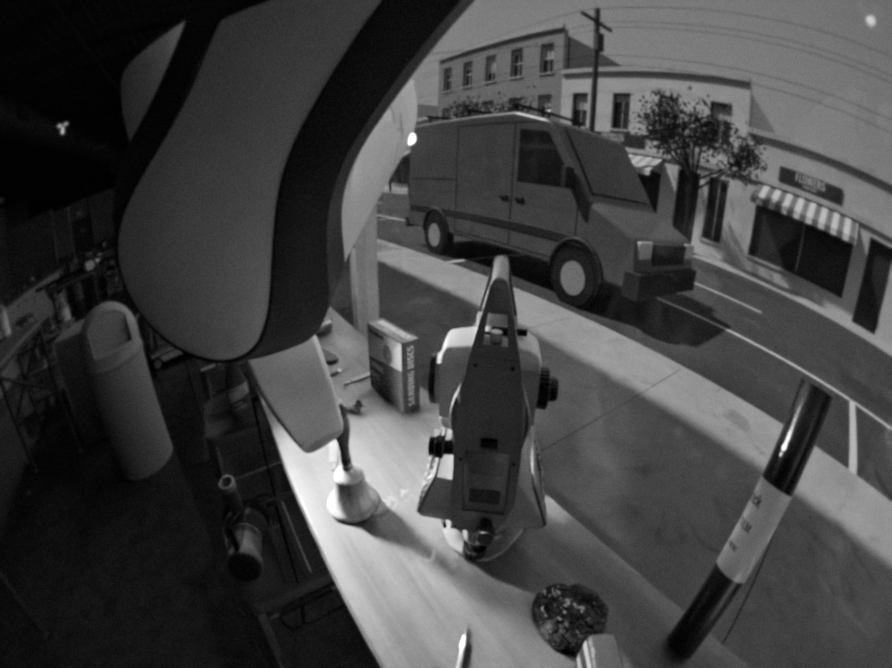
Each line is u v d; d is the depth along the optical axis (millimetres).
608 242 4311
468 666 380
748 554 315
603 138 4987
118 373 1683
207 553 1649
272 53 56
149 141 66
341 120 72
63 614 1080
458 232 6623
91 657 993
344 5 52
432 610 436
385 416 763
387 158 153
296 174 80
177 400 2779
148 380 1960
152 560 1531
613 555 508
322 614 1498
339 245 118
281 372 244
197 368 3258
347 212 119
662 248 4337
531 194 5047
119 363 1670
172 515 1801
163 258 85
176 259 86
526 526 458
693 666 361
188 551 1632
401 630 411
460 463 401
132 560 1493
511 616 433
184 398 2810
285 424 253
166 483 1995
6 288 4255
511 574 484
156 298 94
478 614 435
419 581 469
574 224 4634
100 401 1663
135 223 78
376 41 59
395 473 631
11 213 5522
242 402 1257
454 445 392
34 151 3895
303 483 596
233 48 54
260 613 726
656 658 377
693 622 355
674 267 4750
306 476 609
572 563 499
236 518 709
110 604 1248
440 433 541
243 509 748
